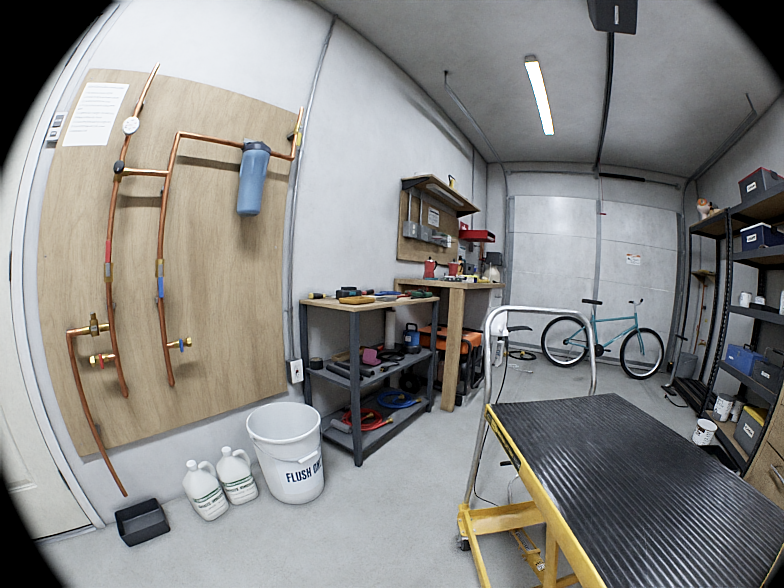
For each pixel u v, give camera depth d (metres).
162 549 0.413
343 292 1.262
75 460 0.298
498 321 0.775
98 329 0.423
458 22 0.955
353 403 1.141
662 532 0.182
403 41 1.185
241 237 0.924
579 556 0.206
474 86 1.704
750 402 0.899
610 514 0.254
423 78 1.654
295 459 0.852
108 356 0.457
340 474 1.136
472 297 2.372
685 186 1.872
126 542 0.317
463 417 1.770
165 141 0.518
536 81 1.395
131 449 0.544
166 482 0.658
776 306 0.684
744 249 0.888
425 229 2.066
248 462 0.898
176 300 0.724
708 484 0.219
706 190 1.649
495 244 3.606
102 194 0.374
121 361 0.536
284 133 0.953
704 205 1.464
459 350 1.775
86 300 0.399
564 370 2.735
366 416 1.504
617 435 0.455
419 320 2.344
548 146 2.576
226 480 0.766
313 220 1.253
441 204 2.406
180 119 0.530
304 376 1.313
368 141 1.454
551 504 0.305
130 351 0.569
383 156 1.604
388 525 0.857
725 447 0.866
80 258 0.356
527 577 0.578
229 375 0.955
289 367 1.225
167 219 0.631
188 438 0.785
